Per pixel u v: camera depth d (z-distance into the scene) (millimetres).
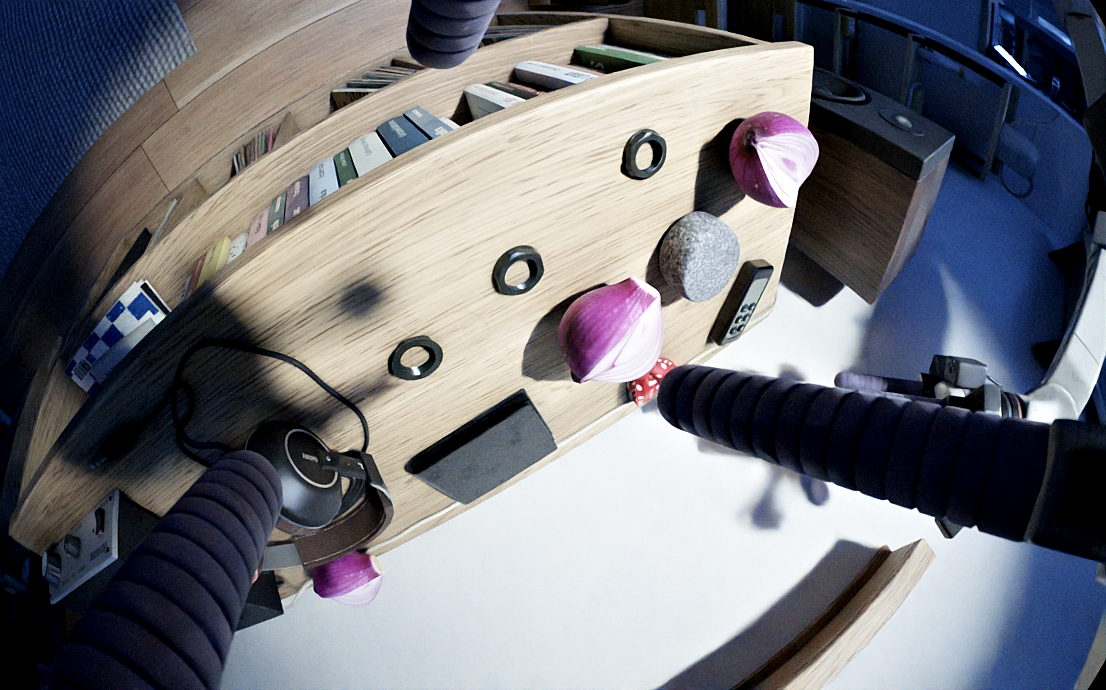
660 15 834
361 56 675
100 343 295
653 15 854
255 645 348
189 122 545
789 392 68
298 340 205
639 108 215
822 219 429
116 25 273
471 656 335
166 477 199
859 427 51
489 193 210
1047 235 438
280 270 175
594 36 417
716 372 89
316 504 200
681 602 335
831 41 881
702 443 433
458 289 241
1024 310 377
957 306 434
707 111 238
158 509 207
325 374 229
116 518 154
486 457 342
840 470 53
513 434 339
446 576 395
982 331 394
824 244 446
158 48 387
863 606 232
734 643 294
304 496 194
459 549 413
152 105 461
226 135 619
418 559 412
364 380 248
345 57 658
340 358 228
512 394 331
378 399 264
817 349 465
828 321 485
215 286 161
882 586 231
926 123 299
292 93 649
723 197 304
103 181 468
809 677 203
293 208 318
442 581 392
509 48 388
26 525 108
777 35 1047
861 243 387
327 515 208
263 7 482
